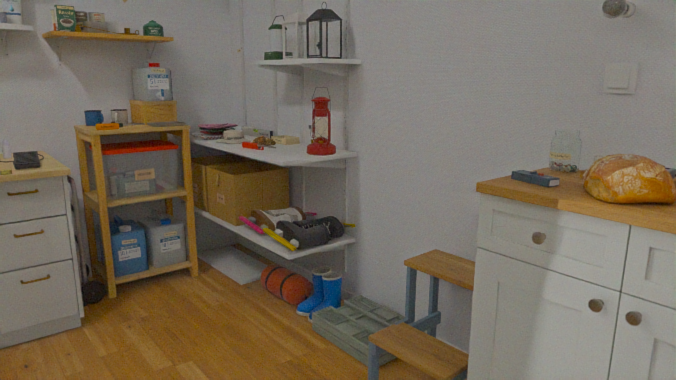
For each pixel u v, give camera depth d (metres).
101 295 2.483
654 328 1.028
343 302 2.499
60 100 2.554
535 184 1.277
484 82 1.717
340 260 2.514
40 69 2.474
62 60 2.528
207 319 2.317
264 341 2.128
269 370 1.919
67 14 2.365
